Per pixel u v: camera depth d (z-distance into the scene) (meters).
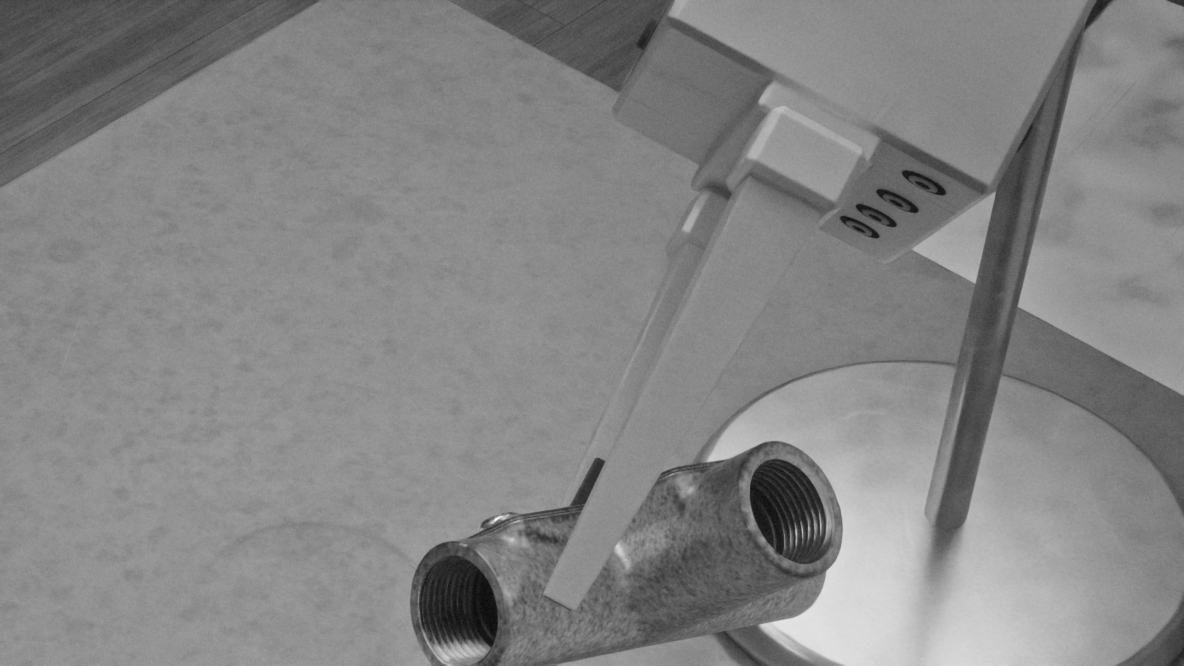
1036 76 0.529
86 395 0.922
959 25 0.529
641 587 0.558
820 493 0.552
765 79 0.530
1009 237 0.802
